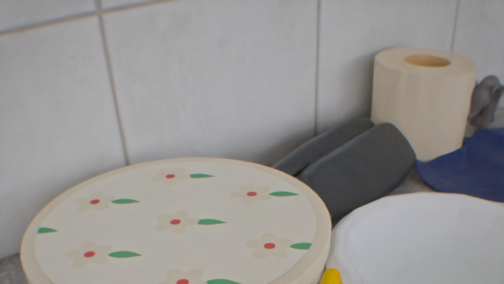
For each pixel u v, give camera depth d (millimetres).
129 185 410
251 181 409
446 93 505
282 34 486
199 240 352
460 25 614
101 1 381
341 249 376
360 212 411
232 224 365
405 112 529
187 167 429
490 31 651
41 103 399
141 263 335
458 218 426
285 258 335
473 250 420
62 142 427
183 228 363
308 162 469
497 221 412
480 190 511
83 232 363
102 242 353
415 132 538
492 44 668
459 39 626
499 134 553
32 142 412
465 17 611
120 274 327
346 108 585
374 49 560
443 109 516
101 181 416
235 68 479
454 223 428
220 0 433
